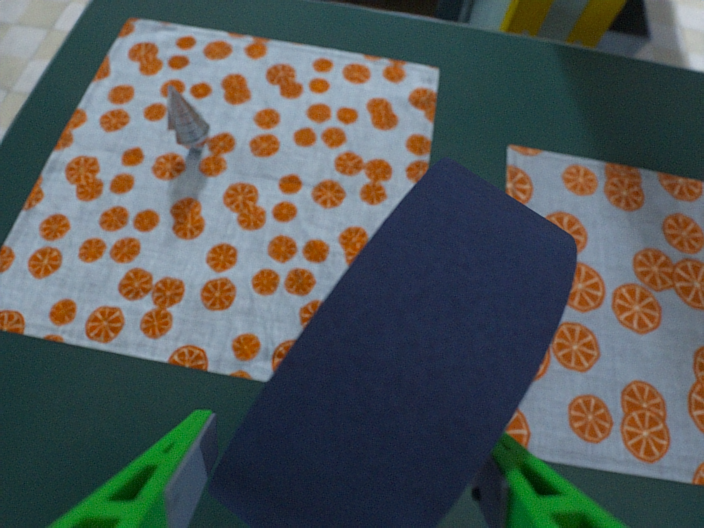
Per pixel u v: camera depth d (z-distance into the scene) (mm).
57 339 300
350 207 354
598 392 306
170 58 409
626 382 309
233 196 352
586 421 297
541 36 554
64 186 348
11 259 321
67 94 387
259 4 447
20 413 280
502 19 591
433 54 431
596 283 339
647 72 440
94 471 269
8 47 1453
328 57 420
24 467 267
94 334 303
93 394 288
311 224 346
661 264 349
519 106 410
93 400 286
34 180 350
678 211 371
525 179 375
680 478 285
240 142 374
